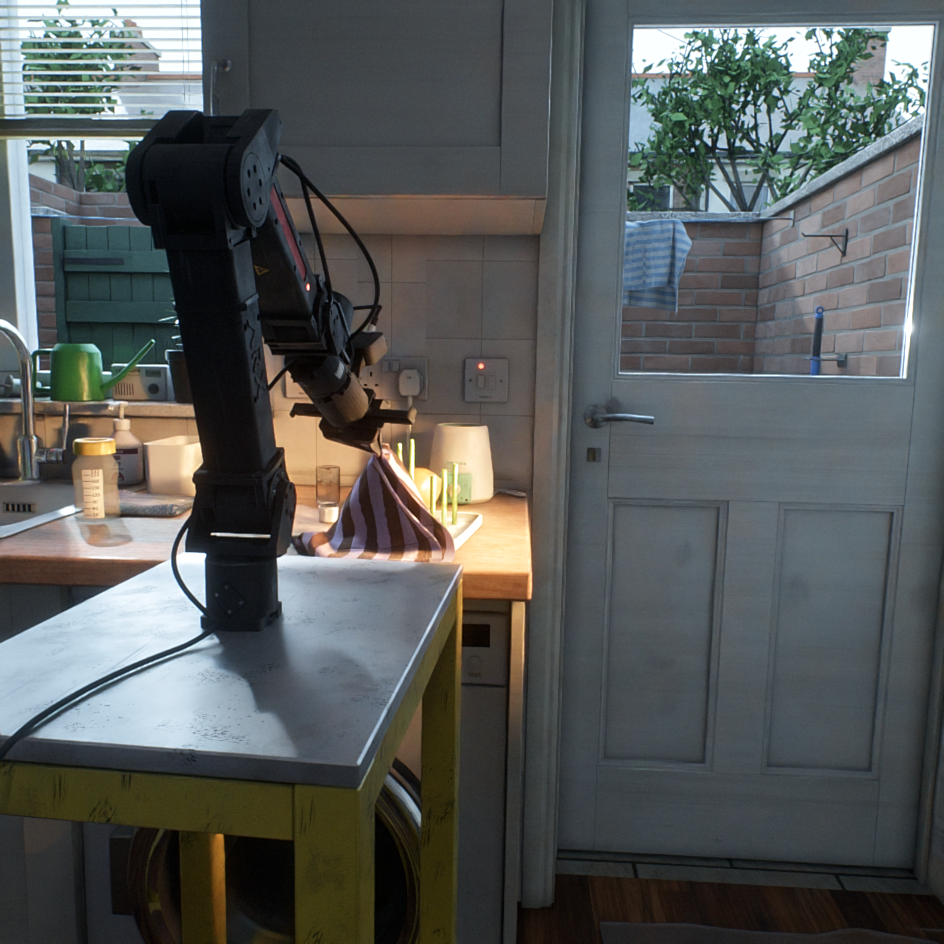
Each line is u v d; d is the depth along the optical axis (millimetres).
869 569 1761
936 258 1650
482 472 1430
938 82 1611
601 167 1666
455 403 1569
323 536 1037
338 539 1078
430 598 764
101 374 1637
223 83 1172
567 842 1868
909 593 1744
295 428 1595
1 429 1632
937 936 1626
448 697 877
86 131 1591
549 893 1684
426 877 908
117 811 476
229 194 559
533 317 1538
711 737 1818
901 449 1705
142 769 468
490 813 1080
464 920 1103
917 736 1784
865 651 1785
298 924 469
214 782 466
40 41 1599
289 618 699
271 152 615
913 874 1821
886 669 1773
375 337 970
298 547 1047
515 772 1051
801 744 1822
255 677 570
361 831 463
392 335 1559
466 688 1059
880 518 1745
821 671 1797
